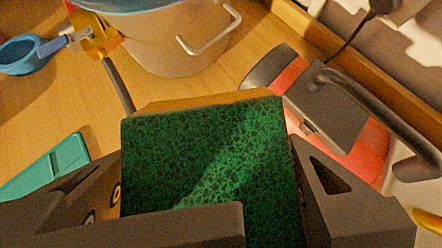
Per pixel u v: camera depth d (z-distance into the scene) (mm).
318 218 72
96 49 240
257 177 84
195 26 278
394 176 187
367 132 221
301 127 216
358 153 207
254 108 93
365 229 65
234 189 82
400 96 329
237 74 402
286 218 81
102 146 309
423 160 147
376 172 197
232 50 436
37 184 277
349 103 218
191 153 84
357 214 69
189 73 376
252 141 88
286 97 223
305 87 230
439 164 143
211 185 81
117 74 230
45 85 364
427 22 265
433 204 177
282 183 84
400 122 156
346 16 374
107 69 230
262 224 79
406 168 171
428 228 160
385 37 330
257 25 478
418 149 147
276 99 96
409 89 342
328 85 231
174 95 370
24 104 343
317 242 74
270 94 104
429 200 178
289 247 78
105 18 241
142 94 367
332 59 422
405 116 343
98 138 315
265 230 79
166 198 79
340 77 182
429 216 159
